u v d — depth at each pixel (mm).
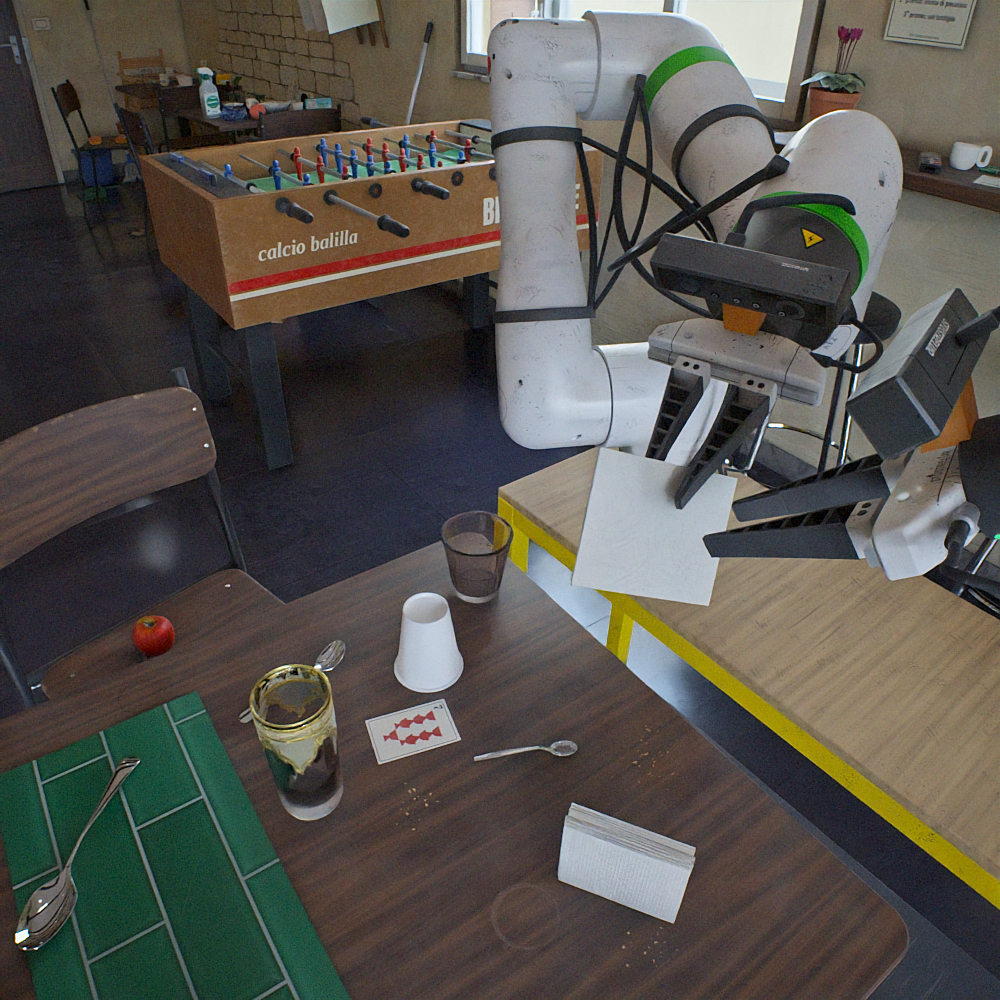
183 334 3441
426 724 798
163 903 630
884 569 326
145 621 1235
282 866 662
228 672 849
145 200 4245
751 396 501
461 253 2492
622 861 607
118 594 2024
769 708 844
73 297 3817
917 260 1967
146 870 653
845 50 1925
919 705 820
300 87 4527
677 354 534
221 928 615
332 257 2224
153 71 5897
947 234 1882
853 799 1560
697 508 495
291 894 641
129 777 730
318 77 4305
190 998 569
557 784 742
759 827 706
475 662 871
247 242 2051
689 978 594
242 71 5178
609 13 863
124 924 613
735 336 518
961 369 322
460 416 2860
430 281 2473
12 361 3194
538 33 845
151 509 2341
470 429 2783
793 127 2174
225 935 610
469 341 3426
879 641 900
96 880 643
